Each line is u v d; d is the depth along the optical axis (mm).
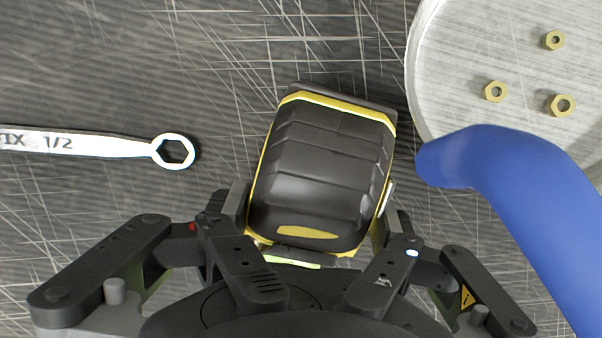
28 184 243
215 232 164
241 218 188
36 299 119
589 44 249
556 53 248
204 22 230
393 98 256
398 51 248
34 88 228
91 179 247
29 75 226
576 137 266
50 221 251
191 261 172
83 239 257
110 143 236
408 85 218
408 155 269
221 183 258
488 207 288
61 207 250
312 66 244
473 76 245
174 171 252
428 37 235
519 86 251
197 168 253
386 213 208
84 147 235
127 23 225
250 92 244
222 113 246
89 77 230
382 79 252
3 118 231
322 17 237
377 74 251
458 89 247
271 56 240
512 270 307
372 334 98
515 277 309
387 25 243
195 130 246
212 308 130
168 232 163
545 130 262
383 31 244
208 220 169
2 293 261
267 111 249
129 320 129
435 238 290
